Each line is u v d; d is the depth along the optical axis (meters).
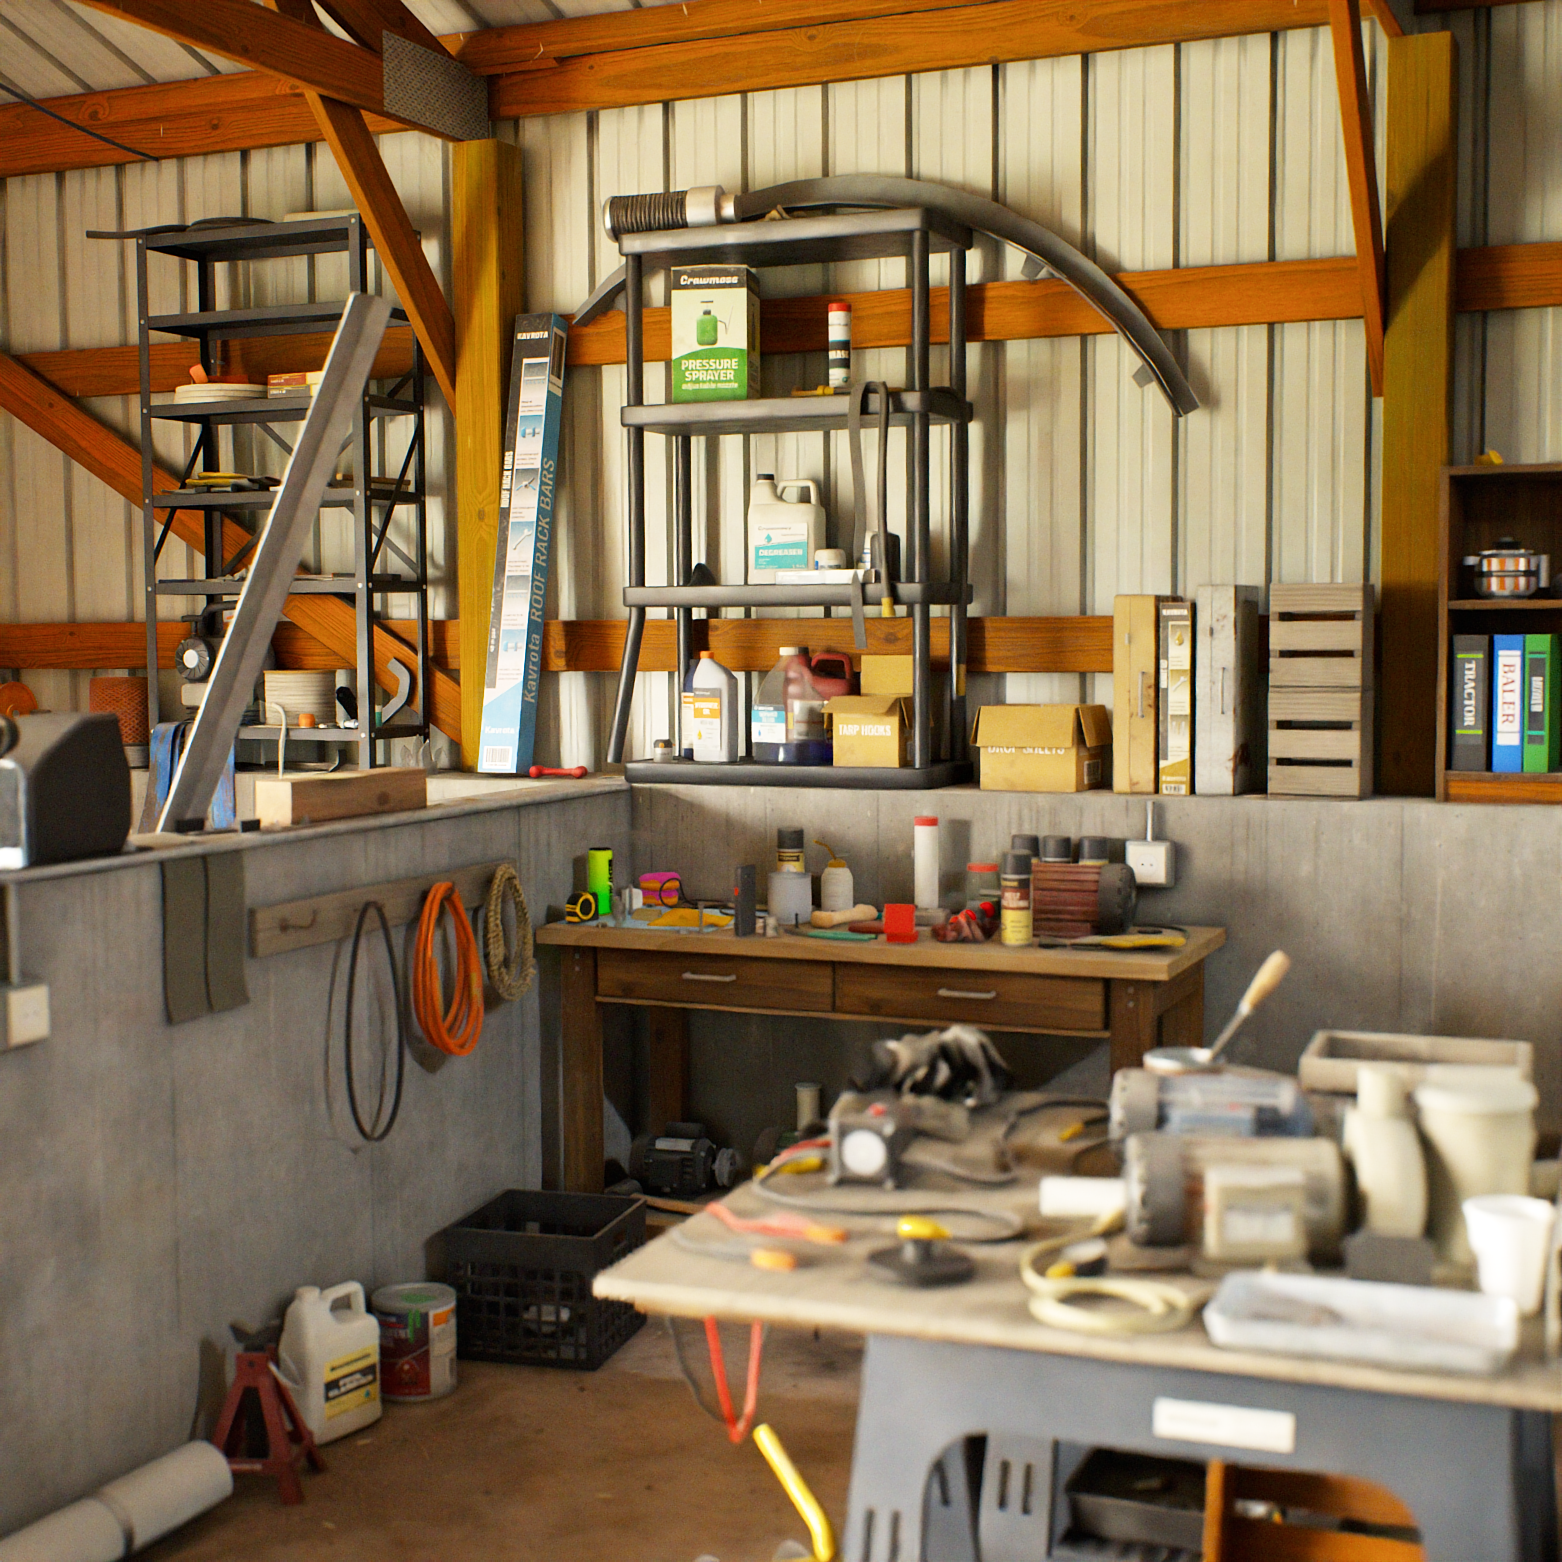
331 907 4.251
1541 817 4.583
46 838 3.584
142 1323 3.795
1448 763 4.746
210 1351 3.969
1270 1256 2.449
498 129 5.935
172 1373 3.872
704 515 5.763
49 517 6.655
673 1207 4.934
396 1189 4.518
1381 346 4.880
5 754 3.542
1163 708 4.949
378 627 6.108
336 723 5.882
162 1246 3.840
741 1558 3.583
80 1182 3.644
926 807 5.137
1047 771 5.071
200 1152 3.931
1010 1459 3.100
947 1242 2.646
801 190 5.527
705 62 5.634
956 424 5.355
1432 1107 2.505
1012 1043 5.089
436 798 5.686
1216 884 4.870
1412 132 4.808
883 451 5.088
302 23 5.126
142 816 6.040
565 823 5.145
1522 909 4.610
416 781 4.700
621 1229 4.636
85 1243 3.658
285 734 5.871
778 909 4.969
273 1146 4.129
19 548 6.707
